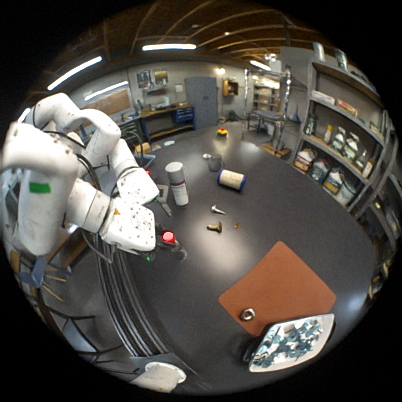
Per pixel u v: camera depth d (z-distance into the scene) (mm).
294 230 427
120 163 293
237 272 350
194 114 3368
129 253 407
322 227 405
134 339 164
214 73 2975
